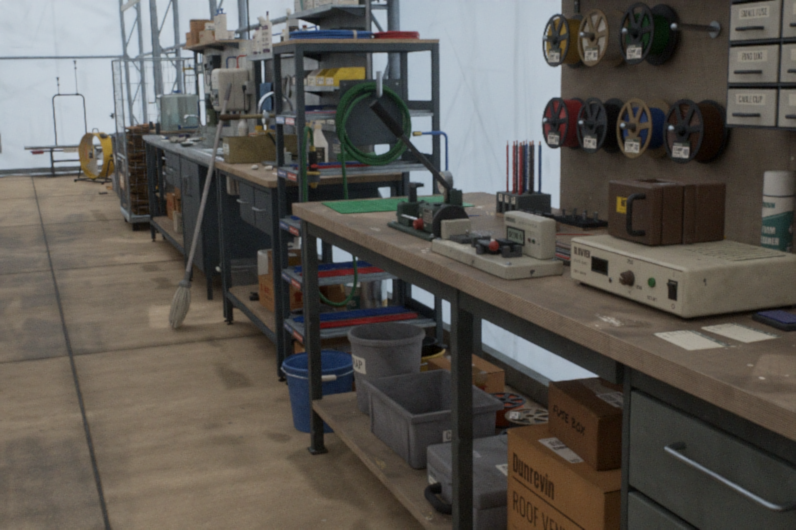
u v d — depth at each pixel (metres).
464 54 4.603
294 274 4.168
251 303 5.065
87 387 4.399
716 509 1.469
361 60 4.829
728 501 1.442
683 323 1.677
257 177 4.435
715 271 1.678
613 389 2.206
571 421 2.160
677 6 2.509
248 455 3.561
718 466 1.457
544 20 3.902
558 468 2.105
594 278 1.927
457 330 2.274
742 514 1.415
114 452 3.612
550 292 1.938
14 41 14.942
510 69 4.195
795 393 1.298
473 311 2.191
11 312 5.896
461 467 2.334
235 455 3.563
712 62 2.401
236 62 7.169
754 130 2.283
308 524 2.995
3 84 14.985
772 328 1.632
